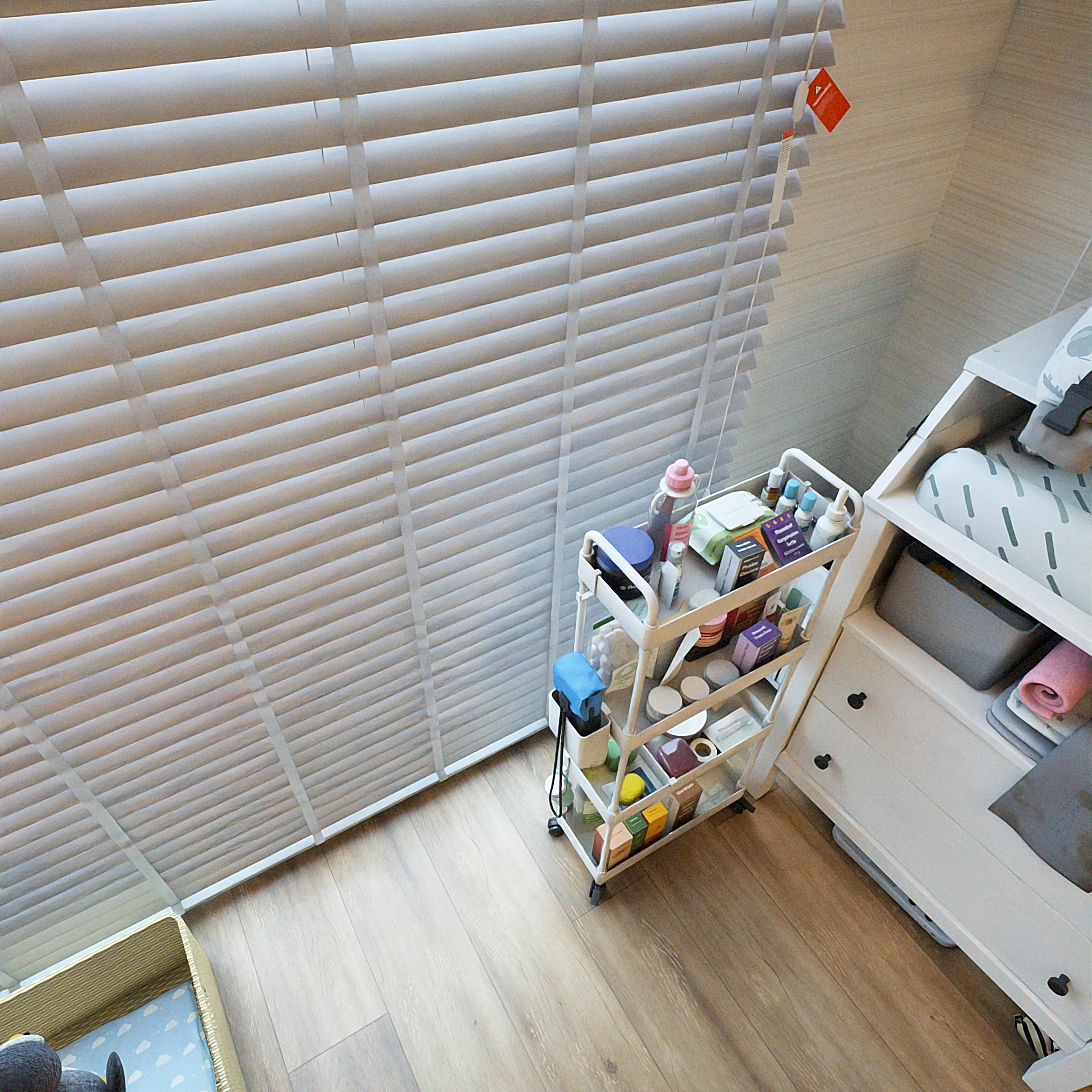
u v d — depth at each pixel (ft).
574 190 3.142
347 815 5.335
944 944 4.921
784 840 5.450
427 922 5.023
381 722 4.865
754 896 5.170
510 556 4.511
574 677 3.631
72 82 2.175
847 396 5.681
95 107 2.198
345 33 2.372
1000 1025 4.643
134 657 3.486
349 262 2.856
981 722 3.725
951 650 3.874
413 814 5.553
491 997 4.715
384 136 2.631
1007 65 4.224
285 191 2.585
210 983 4.507
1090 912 3.641
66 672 3.375
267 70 2.382
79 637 3.312
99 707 3.590
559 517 4.452
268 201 2.567
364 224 2.779
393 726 4.985
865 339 5.329
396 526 3.863
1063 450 2.777
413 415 3.515
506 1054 4.503
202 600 3.508
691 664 4.248
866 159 4.217
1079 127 4.035
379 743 5.043
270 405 3.091
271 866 5.166
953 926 4.433
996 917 4.165
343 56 2.407
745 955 4.905
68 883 4.266
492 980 4.783
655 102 3.160
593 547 3.526
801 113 3.386
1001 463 3.622
